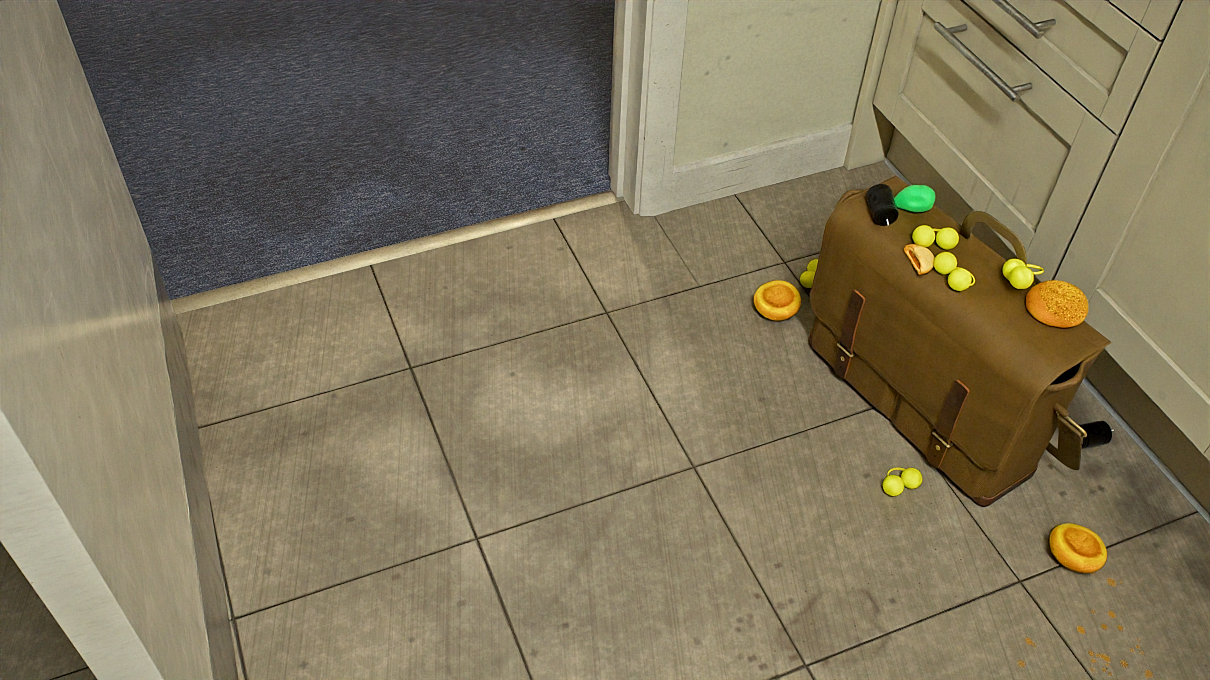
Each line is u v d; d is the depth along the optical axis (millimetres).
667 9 1689
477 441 1656
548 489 1602
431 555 1525
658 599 1488
